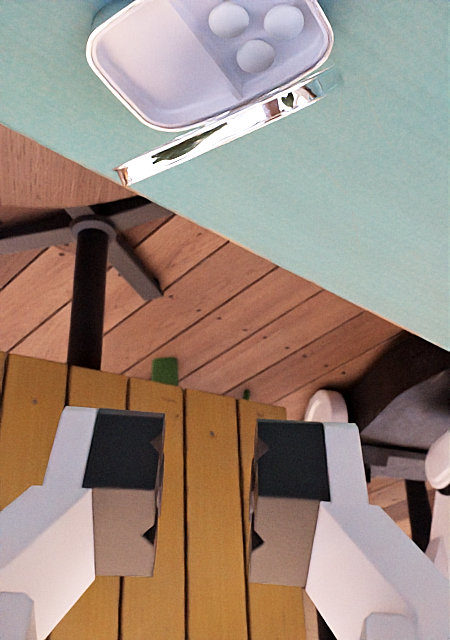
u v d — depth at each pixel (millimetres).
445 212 312
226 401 1547
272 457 122
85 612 1247
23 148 580
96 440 123
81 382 1441
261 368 2308
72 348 1565
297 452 123
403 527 3315
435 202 307
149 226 1813
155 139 278
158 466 121
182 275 1967
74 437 123
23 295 2006
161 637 1275
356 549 111
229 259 1912
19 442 1339
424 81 262
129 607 1278
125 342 2184
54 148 281
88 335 1575
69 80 258
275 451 123
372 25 245
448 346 387
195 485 1430
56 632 1217
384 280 345
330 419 2289
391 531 112
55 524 111
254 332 2170
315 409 2426
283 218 312
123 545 123
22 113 268
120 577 1308
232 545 1402
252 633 1339
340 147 283
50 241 1772
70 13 239
